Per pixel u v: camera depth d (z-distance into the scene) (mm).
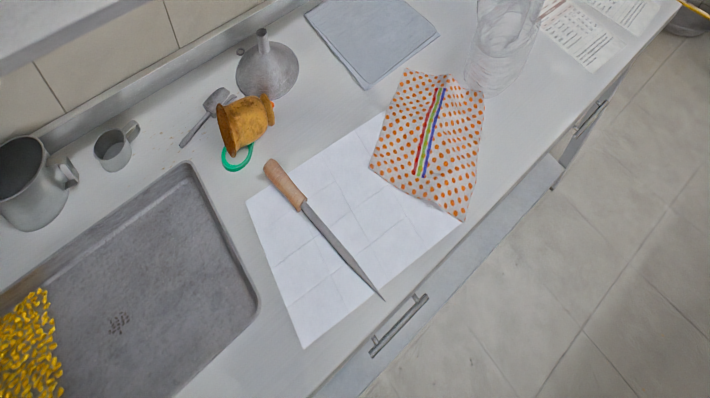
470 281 1529
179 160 889
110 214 783
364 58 1028
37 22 553
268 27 1113
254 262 763
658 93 1988
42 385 662
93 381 662
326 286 735
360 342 684
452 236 779
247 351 680
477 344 1410
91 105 908
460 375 1361
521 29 1083
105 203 837
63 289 742
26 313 718
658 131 1868
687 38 2188
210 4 994
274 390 647
